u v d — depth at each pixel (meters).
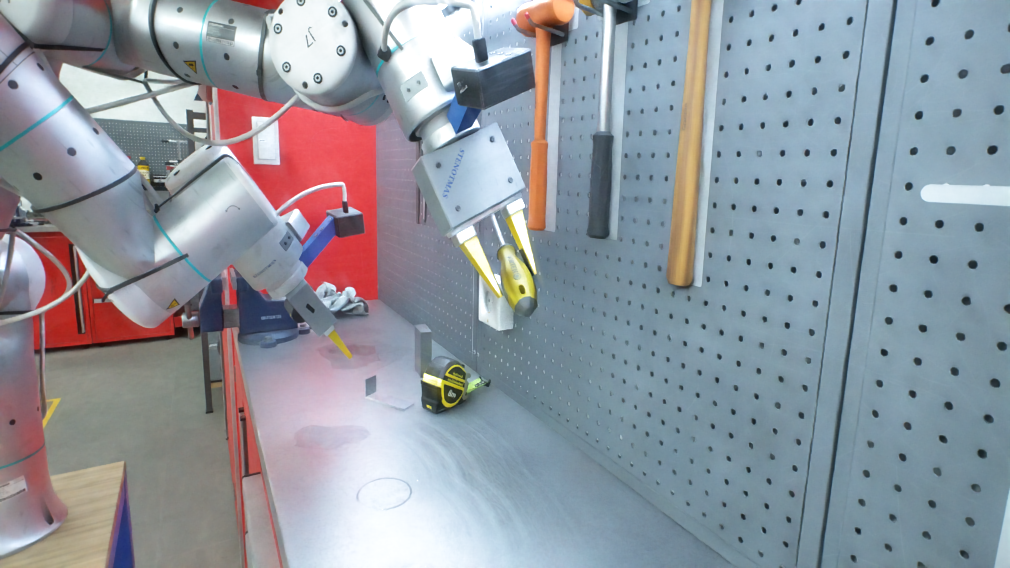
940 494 0.433
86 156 0.582
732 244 0.589
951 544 0.428
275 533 0.747
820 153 0.500
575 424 0.863
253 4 1.496
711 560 0.622
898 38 0.440
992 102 0.391
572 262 0.846
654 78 0.674
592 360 0.816
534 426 0.937
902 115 0.441
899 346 0.452
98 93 4.612
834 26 0.483
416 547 0.626
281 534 0.642
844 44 0.476
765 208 0.552
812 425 0.522
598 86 0.767
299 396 1.025
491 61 0.480
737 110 0.574
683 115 0.599
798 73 0.514
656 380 0.701
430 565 0.598
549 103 0.875
